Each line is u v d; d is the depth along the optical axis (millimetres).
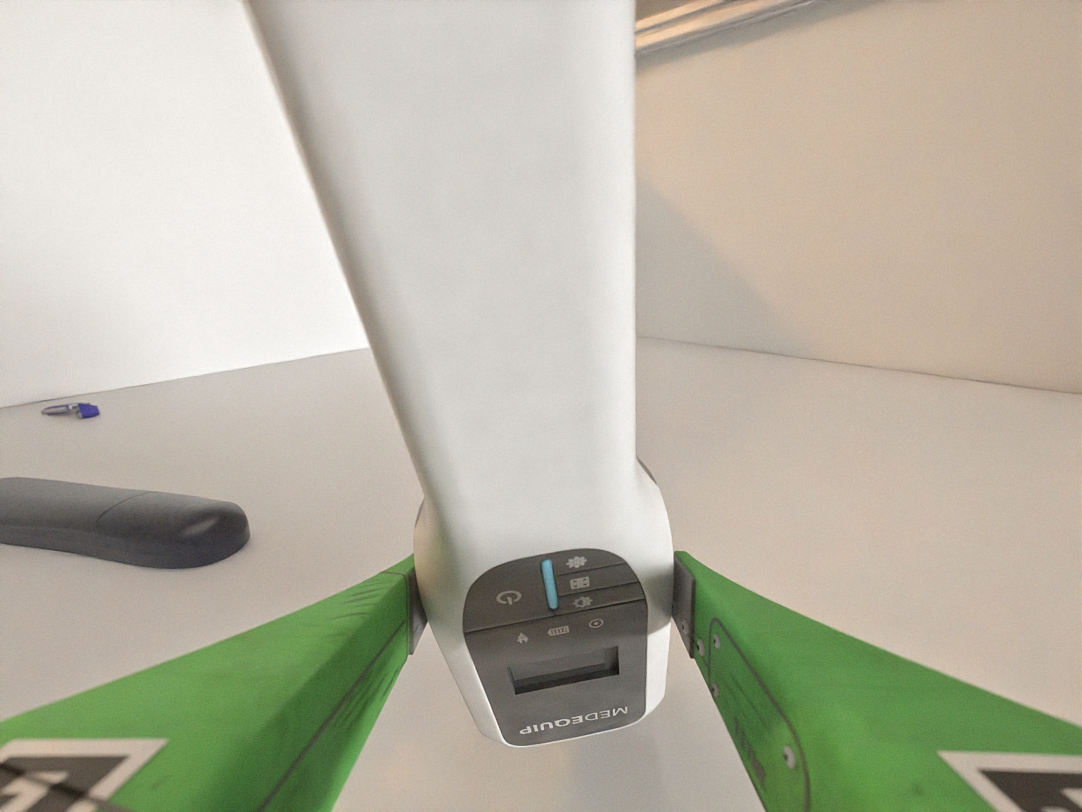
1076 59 527
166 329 631
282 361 753
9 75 490
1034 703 191
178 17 577
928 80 605
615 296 65
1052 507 333
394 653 101
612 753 170
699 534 300
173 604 242
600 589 106
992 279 613
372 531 303
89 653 213
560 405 72
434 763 167
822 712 61
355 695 81
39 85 506
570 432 75
